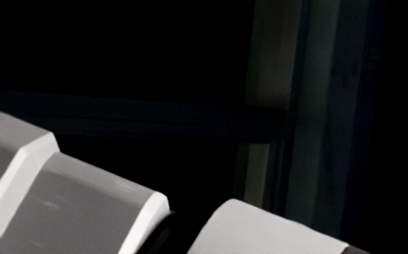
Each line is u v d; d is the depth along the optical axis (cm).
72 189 36.1
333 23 152.5
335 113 154.4
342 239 158.7
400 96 807.8
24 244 35.3
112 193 36.0
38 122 124.4
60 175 36.4
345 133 156.6
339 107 154.9
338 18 152.4
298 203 155.2
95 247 35.1
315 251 35.6
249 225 36.1
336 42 152.7
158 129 137.5
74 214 35.7
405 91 805.1
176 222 37.6
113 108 131.9
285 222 37.2
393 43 813.0
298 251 35.4
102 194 36.0
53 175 36.4
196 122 142.0
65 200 35.9
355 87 156.9
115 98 132.0
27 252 35.2
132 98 134.4
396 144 808.4
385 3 158.9
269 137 152.3
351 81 156.1
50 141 36.6
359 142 158.6
